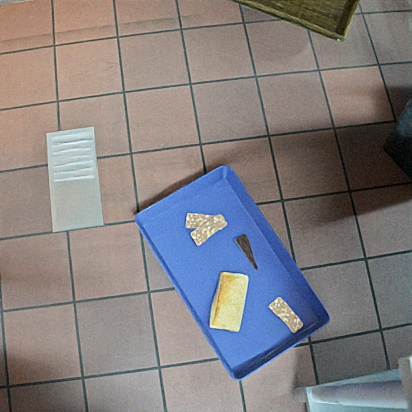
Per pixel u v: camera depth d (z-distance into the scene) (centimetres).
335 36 165.3
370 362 150.4
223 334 151.1
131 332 150.8
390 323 153.8
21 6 181.2
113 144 167.0
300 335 149.9
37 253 156.3
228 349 149.9
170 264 156.4
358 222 162.4
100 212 160.3
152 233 158.8
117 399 145.2
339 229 161.6
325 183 165.7
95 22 179.9
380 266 158.7
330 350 151.1
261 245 158.9
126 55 176.4
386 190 165.8
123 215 160.6
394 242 161.0
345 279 157.2
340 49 180.1
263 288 155.2
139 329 151.1
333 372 149.3
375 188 165.8
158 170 165.0
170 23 180.6
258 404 146.2
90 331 150.4
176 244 158.1
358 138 170.6
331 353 150.9
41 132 167.4
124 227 159.5
